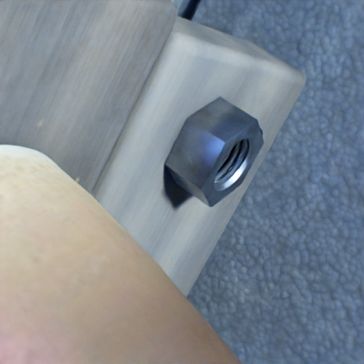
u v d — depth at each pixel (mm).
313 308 314
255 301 326
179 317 155
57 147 192
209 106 244
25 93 170
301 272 316
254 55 264
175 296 161
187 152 239
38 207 157
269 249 323
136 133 220
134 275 156
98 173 215
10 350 134
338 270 308
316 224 312
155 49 202
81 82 184
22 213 154
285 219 319
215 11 333
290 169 317
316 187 312
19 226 151
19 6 153
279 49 319
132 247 166
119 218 240
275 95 286
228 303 333
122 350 142
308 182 314
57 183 169
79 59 179
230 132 236
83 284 148
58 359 136
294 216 317
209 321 338
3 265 143
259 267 325
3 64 159
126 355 142
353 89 304
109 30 182
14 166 165
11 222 151
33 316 138
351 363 306
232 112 243
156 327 149
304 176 314
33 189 161
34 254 148
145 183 241
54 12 163
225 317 334
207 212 297
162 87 217
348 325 306
